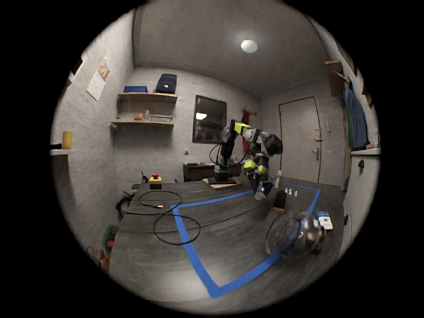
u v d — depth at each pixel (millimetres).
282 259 92
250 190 542
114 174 929
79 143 261
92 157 458
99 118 522
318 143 1159
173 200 393
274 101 1956
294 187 507
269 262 97
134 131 1100
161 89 1044
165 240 166
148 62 996
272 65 1110
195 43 830
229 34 667
